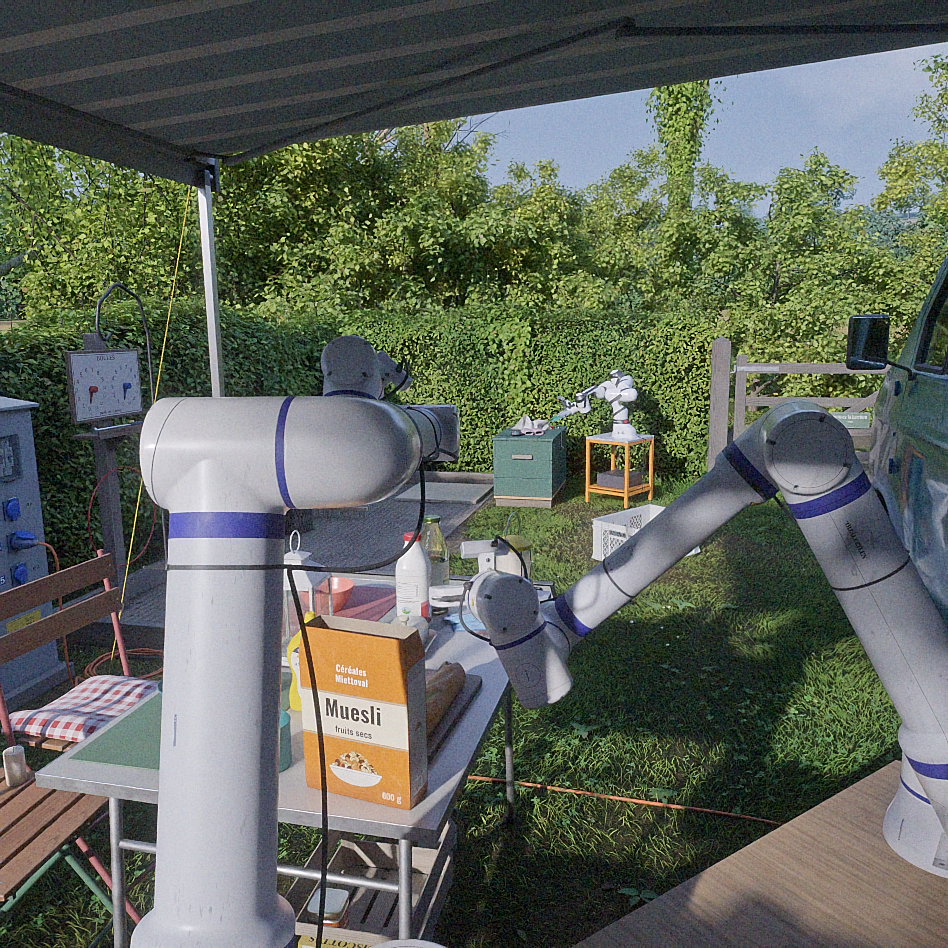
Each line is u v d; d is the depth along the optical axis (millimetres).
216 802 764
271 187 8973
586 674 3283
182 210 8544
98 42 1307
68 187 7563
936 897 1294
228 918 758
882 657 1176
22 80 1446
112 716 2022
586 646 3590
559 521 5846
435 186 9841
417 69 1559
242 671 785
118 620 2280
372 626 1259
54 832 1575
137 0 1170
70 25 1235
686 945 1200
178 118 1742
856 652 3510
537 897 2027
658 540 1379
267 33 1327
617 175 13700
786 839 1444
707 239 12804
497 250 10384
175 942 743
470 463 7808
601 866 2140
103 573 2229
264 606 808
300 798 1255
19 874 1454
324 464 793
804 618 3879
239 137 1929
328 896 1859
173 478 804
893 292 12046
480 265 9854
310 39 1367
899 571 1144
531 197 10168
